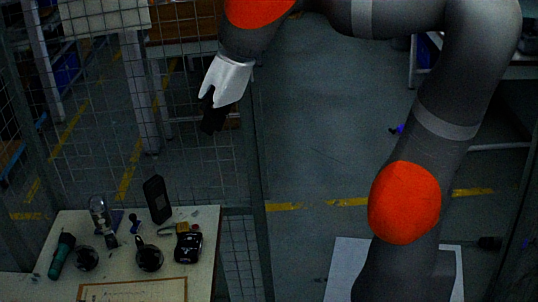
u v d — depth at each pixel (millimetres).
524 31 2869
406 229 900
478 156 3109
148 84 4402
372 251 1101
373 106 3756
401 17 729
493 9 631
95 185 3138
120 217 1460
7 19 4003
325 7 790
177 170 3221
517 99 3312
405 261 1040
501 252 1818
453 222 2609
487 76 681
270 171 3143
